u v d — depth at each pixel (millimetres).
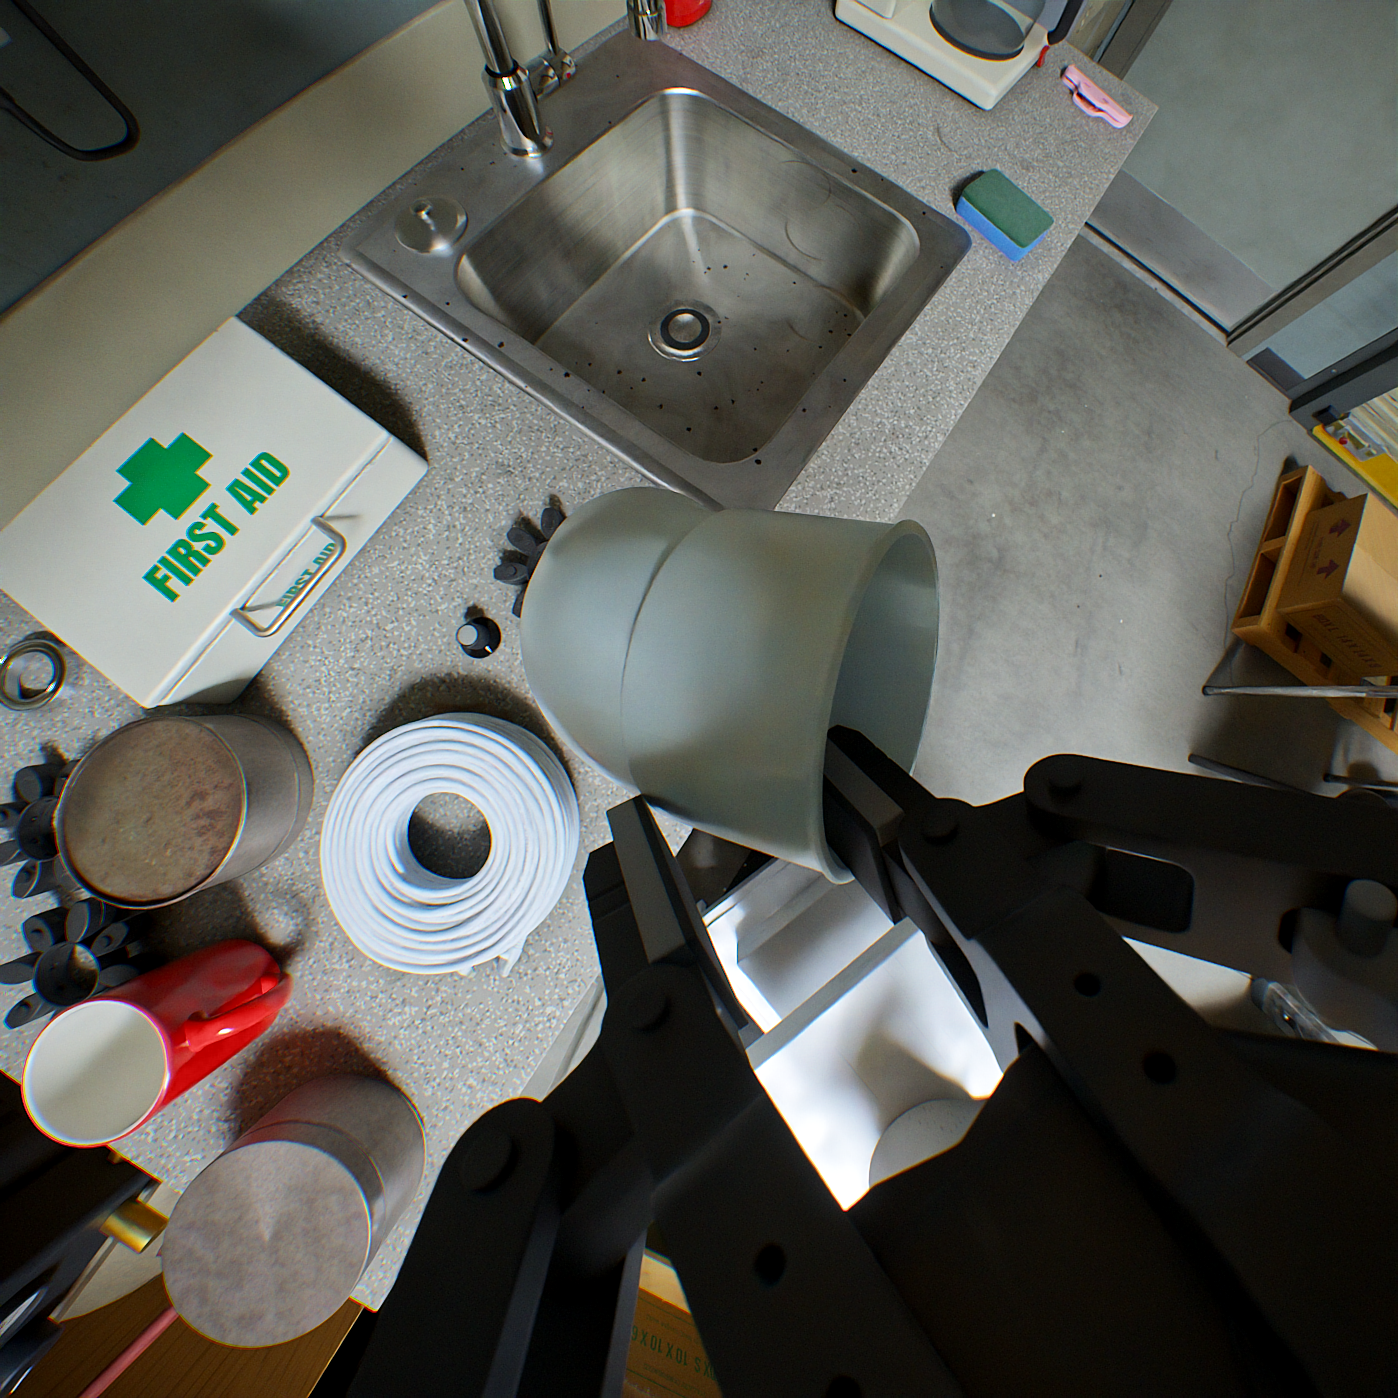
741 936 1068
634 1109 50
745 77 624
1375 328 1590
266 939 346
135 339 378
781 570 94
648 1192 53
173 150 342
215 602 331
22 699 334
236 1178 264
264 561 345
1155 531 1684
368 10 396
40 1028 299
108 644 310
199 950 316
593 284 698
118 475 332
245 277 428
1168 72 1401
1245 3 1190
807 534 102
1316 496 1722
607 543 112
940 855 74
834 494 526
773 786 84
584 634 100
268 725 369
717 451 687
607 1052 56
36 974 290
